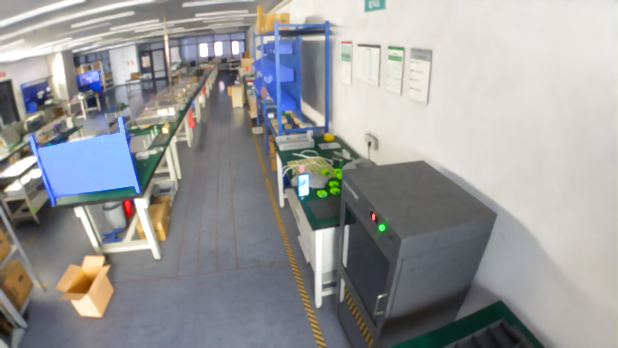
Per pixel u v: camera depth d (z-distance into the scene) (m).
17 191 2.621
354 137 2.805
